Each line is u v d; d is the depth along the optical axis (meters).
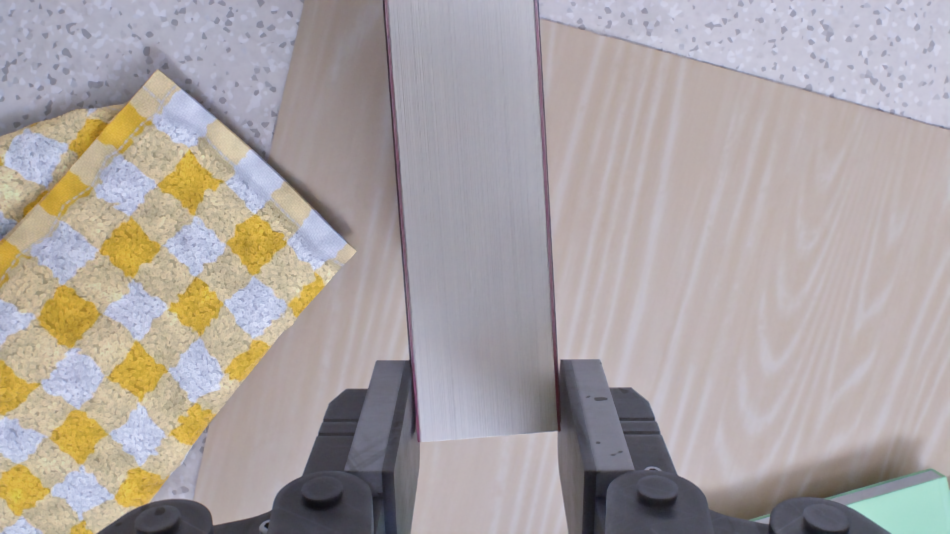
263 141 0.301
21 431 0.290
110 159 0.285
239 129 0.300
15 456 0.295
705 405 0.318
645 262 0.310
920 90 0.309
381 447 0.112
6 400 0.283
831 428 0.321
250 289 0.293
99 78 0.295
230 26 0.295
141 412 0.298
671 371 0.316
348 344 0.309
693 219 0.309
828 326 0.317
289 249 0.291
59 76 0.295
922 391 0.321
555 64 0.301
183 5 0.294
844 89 0.308
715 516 0.102
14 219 0.287
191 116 0.287
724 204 0.309
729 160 0.307
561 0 0.299
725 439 0.320
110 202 0.289
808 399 0.320
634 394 0.133
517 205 0.130
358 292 0.307
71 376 0.289
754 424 0.320
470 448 0.316
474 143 0.129
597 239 0.309
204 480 0.313
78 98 0.296
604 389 0.127
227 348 0.293
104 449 0.299
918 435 0.323
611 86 0.302
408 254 0.130
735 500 0.323
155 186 0.291
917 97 0.309
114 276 0.293
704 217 0.309
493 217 0.130
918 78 0.308
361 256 0.305
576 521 0.115
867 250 0.314
